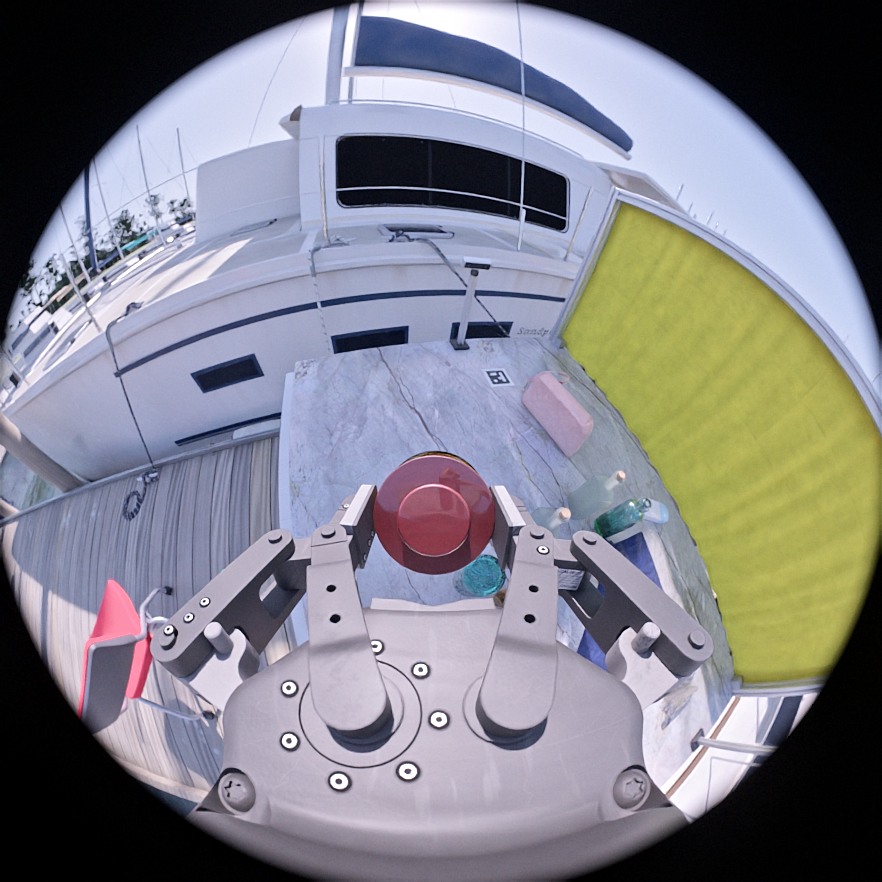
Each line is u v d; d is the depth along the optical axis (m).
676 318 0.510
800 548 0.197
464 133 1.223
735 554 0.408
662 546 0.546
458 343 0.883
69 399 0.598
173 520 1.021
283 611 0.064
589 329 0.857
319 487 0.543
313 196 1.291
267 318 1.108
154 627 0.464
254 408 1.572
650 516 0.573
